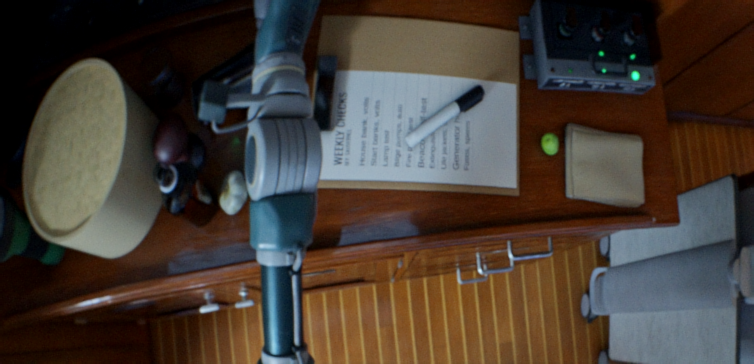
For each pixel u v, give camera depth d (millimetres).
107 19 447
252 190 427
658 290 1197
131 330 1119
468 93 690
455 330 1607
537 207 744
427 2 691
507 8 733
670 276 1147
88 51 476
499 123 721
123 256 538
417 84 683
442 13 699
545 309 1706
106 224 435
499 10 728
